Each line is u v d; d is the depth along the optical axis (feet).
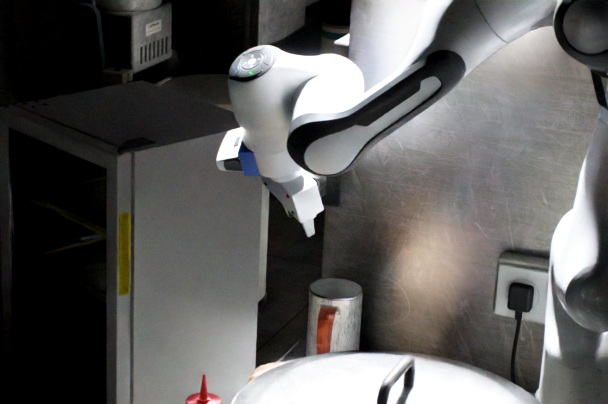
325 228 7.940
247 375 12.447
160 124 11.570
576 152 7.143
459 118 7.328
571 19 5.682
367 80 7.458
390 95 6.072
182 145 11.190
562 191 7.230
